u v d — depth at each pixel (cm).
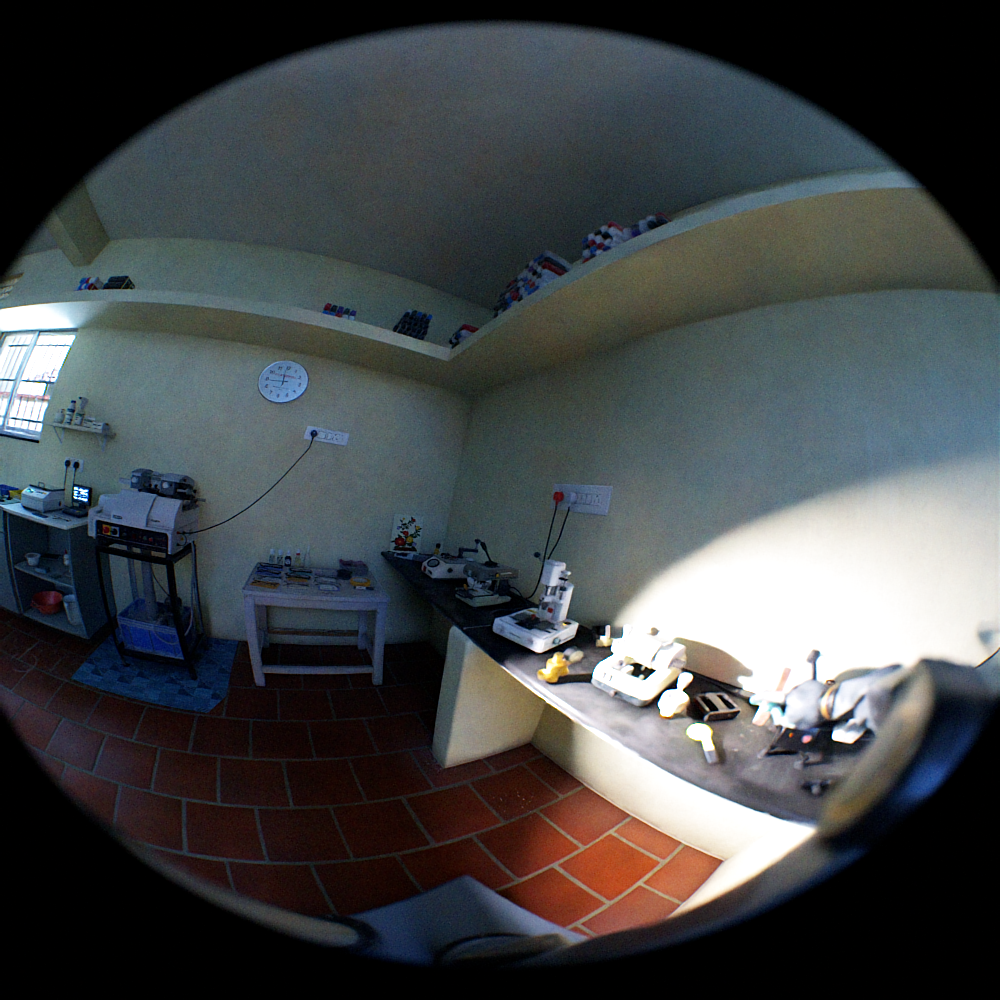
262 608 139.2
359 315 162.2
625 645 64.2
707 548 73.6
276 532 150.8
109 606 76.4
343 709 107.0
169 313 75.6
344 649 167.3
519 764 88.2
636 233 57.8
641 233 58.1
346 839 31.6
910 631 20.3
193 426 117.6
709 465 76.9
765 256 38.8
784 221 24.1
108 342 66.7
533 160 63.6
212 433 125.0
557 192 84.5
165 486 87.8
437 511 206.2
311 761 65.6
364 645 174.1
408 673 156.6
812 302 44.4
